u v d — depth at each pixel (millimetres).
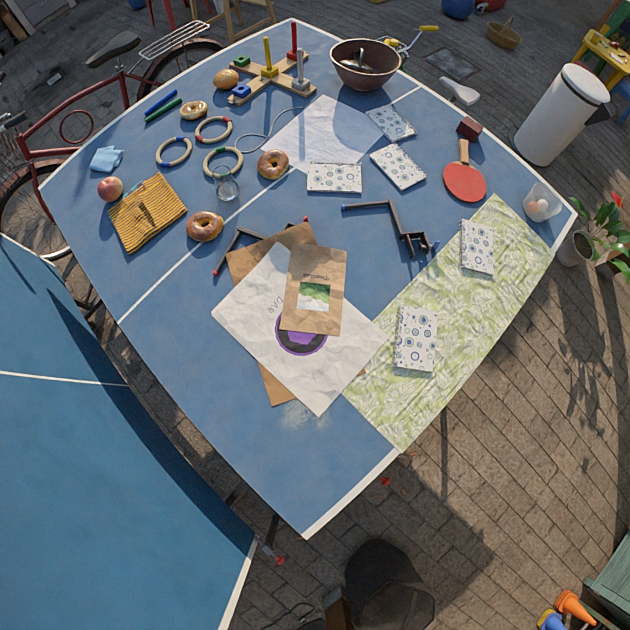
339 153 886
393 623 997
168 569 526
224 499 1240
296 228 771
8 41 2259
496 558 1289
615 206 1315
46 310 890
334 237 826
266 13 2186
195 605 488
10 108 2050
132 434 864
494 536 1318
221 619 501
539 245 827
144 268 813
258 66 969
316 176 856
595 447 1396
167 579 498
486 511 1351
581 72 1149
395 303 788
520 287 798
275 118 921
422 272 805
